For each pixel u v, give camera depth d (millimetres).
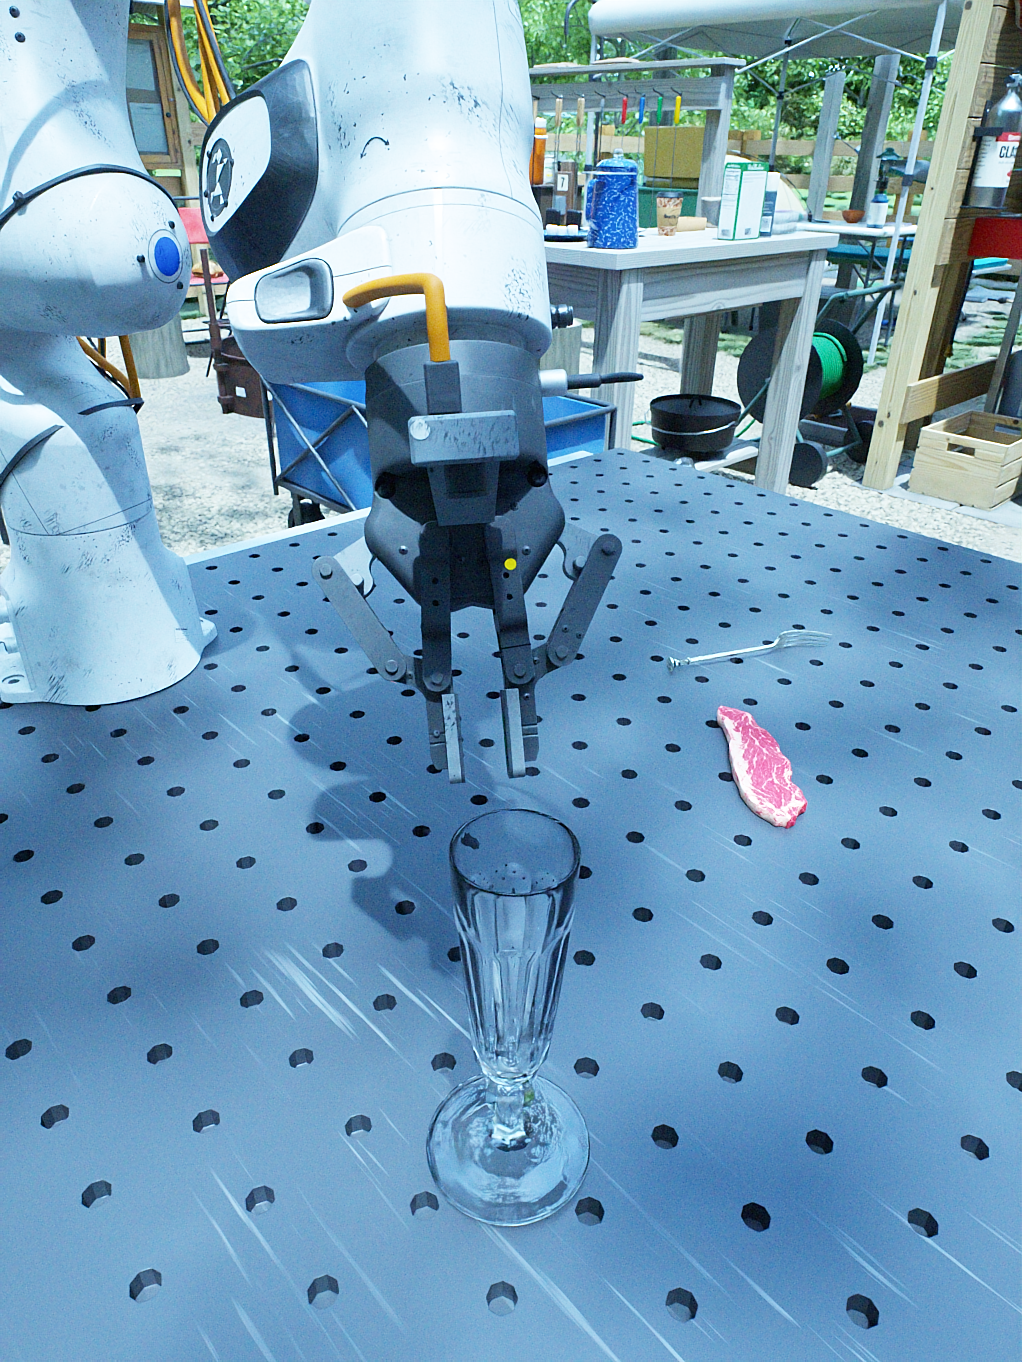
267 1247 381
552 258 2434
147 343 4944
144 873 575
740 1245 385
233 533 3053
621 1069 458
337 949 530
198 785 655
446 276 346
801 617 907
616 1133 428
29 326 632
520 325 368
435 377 310
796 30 7505
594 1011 488
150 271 588
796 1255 382
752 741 696
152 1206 395
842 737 721
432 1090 446
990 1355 351
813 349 3440
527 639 379
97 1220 390
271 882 570
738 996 498
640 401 4760
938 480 3443
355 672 799
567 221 5464
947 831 623
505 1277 373
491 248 352
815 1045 472
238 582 966
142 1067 455
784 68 7682
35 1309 360
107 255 569
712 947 529
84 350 732
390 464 364
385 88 350
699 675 804
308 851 596
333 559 374
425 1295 366
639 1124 432
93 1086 445
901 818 634
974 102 2892
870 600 944
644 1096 445
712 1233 389
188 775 665
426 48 347
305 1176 408
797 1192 405
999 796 658
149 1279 377
